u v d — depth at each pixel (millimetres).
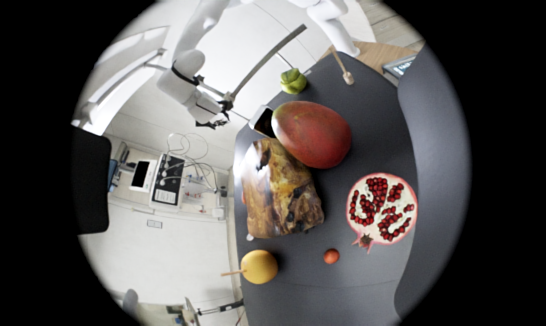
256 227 213
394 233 89
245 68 941
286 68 977
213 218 1999
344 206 192
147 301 538
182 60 192
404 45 399
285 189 177
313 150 159
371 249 134
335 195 210
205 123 435
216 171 2446
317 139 152
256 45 748
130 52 117
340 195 203
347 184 199
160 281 894
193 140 1695
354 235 164
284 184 181
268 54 328
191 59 201
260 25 581
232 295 1466
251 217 238
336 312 116
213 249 1738
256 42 723
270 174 194
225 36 626
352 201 146
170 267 1125
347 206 146
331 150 154
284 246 257
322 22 257
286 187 178
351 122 214
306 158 175
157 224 1289
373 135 177
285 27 606
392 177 109
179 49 209
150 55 236
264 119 309
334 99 253
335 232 190
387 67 187
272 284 241
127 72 160
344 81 237
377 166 164
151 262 963
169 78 202
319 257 193
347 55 239
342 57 248
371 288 102
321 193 232
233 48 743
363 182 137
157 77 744
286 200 169
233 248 1888
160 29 159
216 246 1800
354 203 139
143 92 803
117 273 455
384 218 106
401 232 83
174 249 1313
